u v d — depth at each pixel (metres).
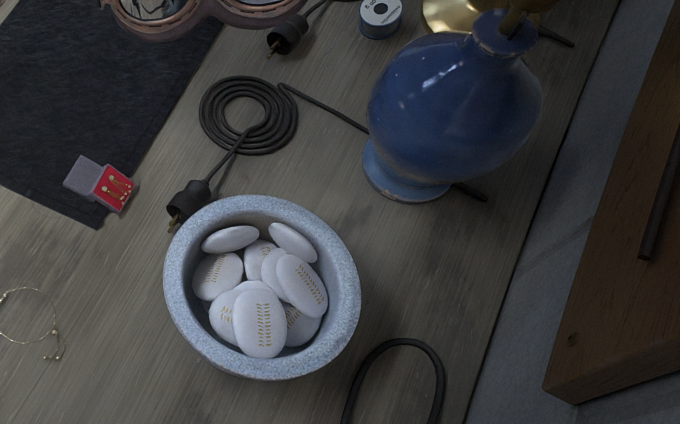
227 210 0.724
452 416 0.706
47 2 0.942
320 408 0.708
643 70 0.733
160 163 0.835
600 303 0.498
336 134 0.852
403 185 0.793
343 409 0.708
